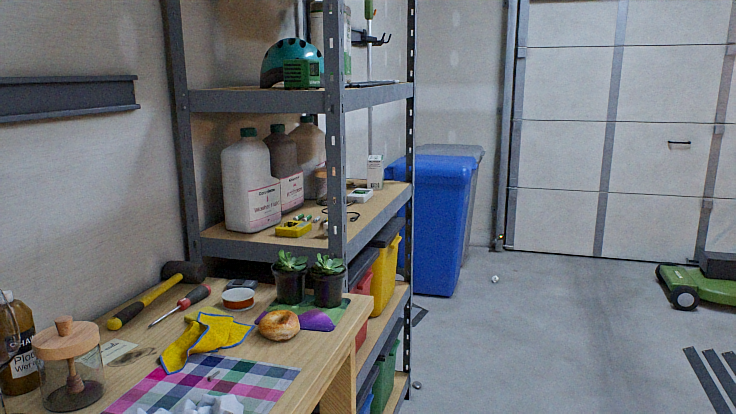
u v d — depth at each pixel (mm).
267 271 1603
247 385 971
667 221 4038
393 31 3688
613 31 3843
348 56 2009
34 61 1046
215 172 1683
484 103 4279
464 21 4177
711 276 3385
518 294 3582
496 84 4219
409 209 2267
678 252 4068
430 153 3862
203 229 1640
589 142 4063
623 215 4118
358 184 2188
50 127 1091
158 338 1146
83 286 1201
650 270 3990
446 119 4395
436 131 4442
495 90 4232
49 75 1081
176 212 1507
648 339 2977
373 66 3279
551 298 3516
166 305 1307
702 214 3957
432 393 2495
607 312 3309
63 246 1142
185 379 991
